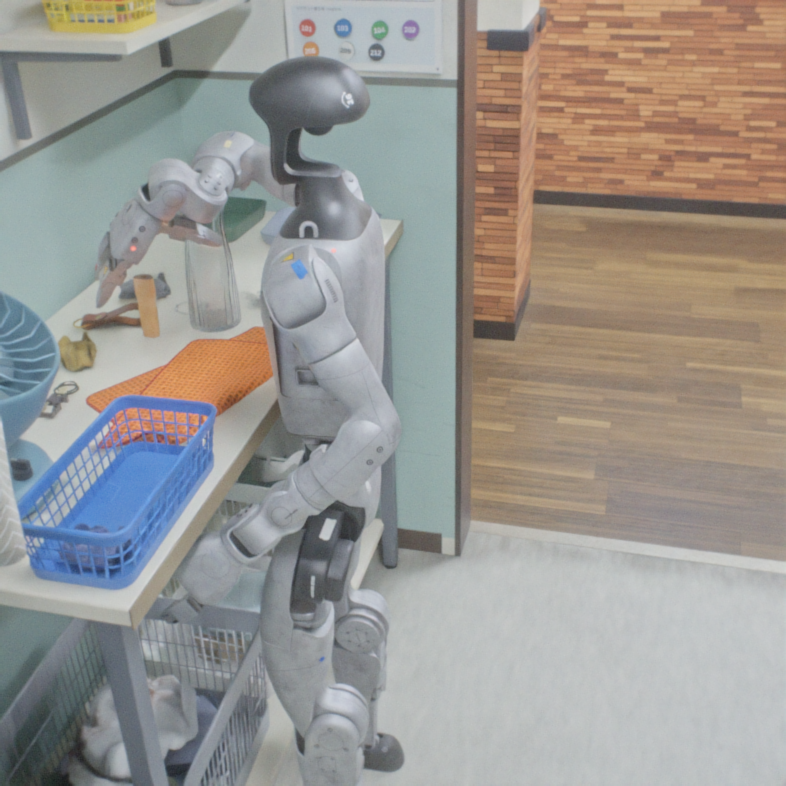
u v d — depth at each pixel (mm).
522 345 3406
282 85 1161
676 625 2238
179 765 1721
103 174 1810
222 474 1265
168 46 1933
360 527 1439
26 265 1614
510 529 2542
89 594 1076
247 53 1978
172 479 1142
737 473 2734
